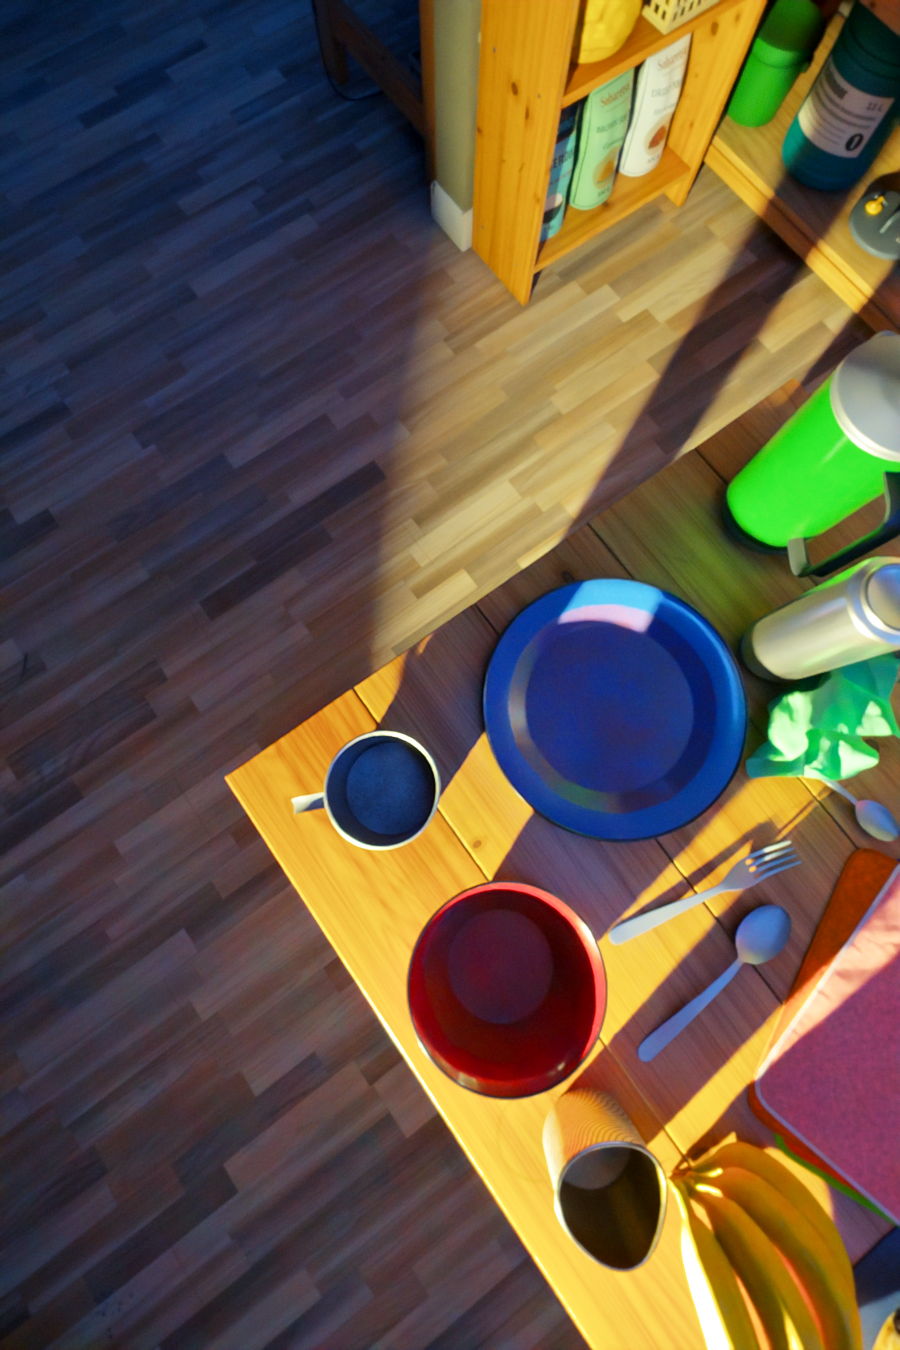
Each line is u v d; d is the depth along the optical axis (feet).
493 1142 1.562
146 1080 3.804
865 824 1.719
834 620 1.365
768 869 1.705
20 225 5.117
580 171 4.540
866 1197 1.531
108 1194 3.676
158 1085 3.799
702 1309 1.277
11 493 4.614
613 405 4.806
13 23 5.573
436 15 3.792
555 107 3.522
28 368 4.837
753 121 4.876
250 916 4.006
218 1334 3.536
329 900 1.680
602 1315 1.487
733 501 1.839
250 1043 3.851
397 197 5.204
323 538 4.558
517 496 4.639
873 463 1.369
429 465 4.687
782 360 4.901
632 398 4.820
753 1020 1.625
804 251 4.848
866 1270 1.505
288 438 4.726
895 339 1.372
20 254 5.057
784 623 1.561
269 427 4.745
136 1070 3.815
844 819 1.734
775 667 1.667
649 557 1.894
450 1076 1.424
